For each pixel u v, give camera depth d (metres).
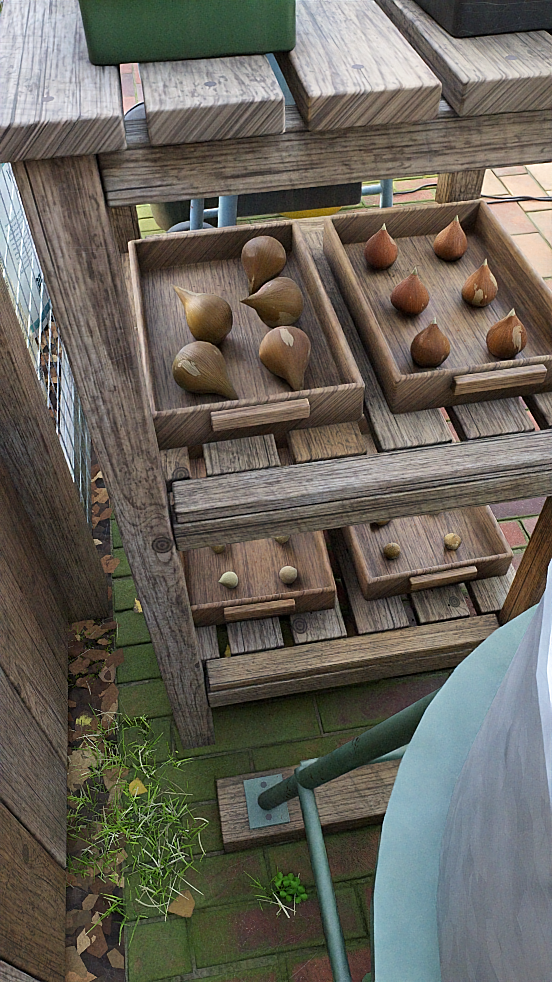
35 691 0.848
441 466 0.672
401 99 0.394
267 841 0.920
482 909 0.263
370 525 1.048
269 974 0.842
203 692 0.893
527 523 1.257
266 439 0.697
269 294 0.753
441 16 0.441
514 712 0.246
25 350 0.818
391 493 0.679
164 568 0.689
